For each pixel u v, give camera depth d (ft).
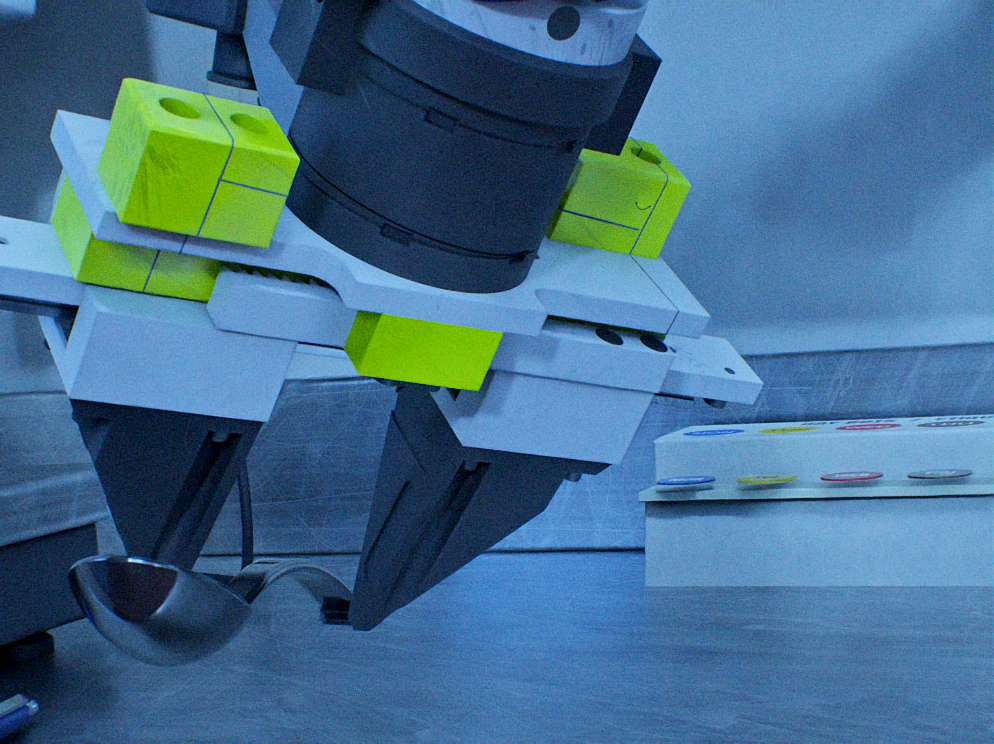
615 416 1.439
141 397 1.270
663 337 1.449
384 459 1.501
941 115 2.865
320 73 1.222
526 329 1.310
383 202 1.244
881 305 2.929
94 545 2.555
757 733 1.840
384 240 1.254
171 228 1.190
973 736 1.778
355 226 1.256
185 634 1.202
